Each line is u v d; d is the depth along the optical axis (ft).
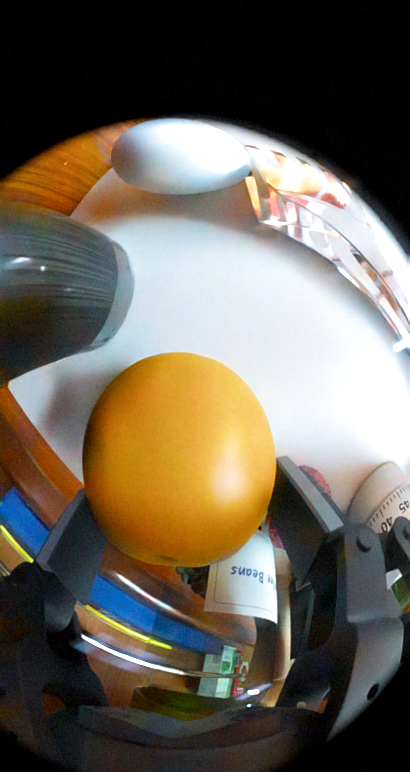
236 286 0.190
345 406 0.211
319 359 0.198
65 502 0.377
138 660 0.348
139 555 0.164
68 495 0.433
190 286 0.206
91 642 0.306
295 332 0.194
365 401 0.188
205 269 0.187
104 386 0.322
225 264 0.176
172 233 0.164
